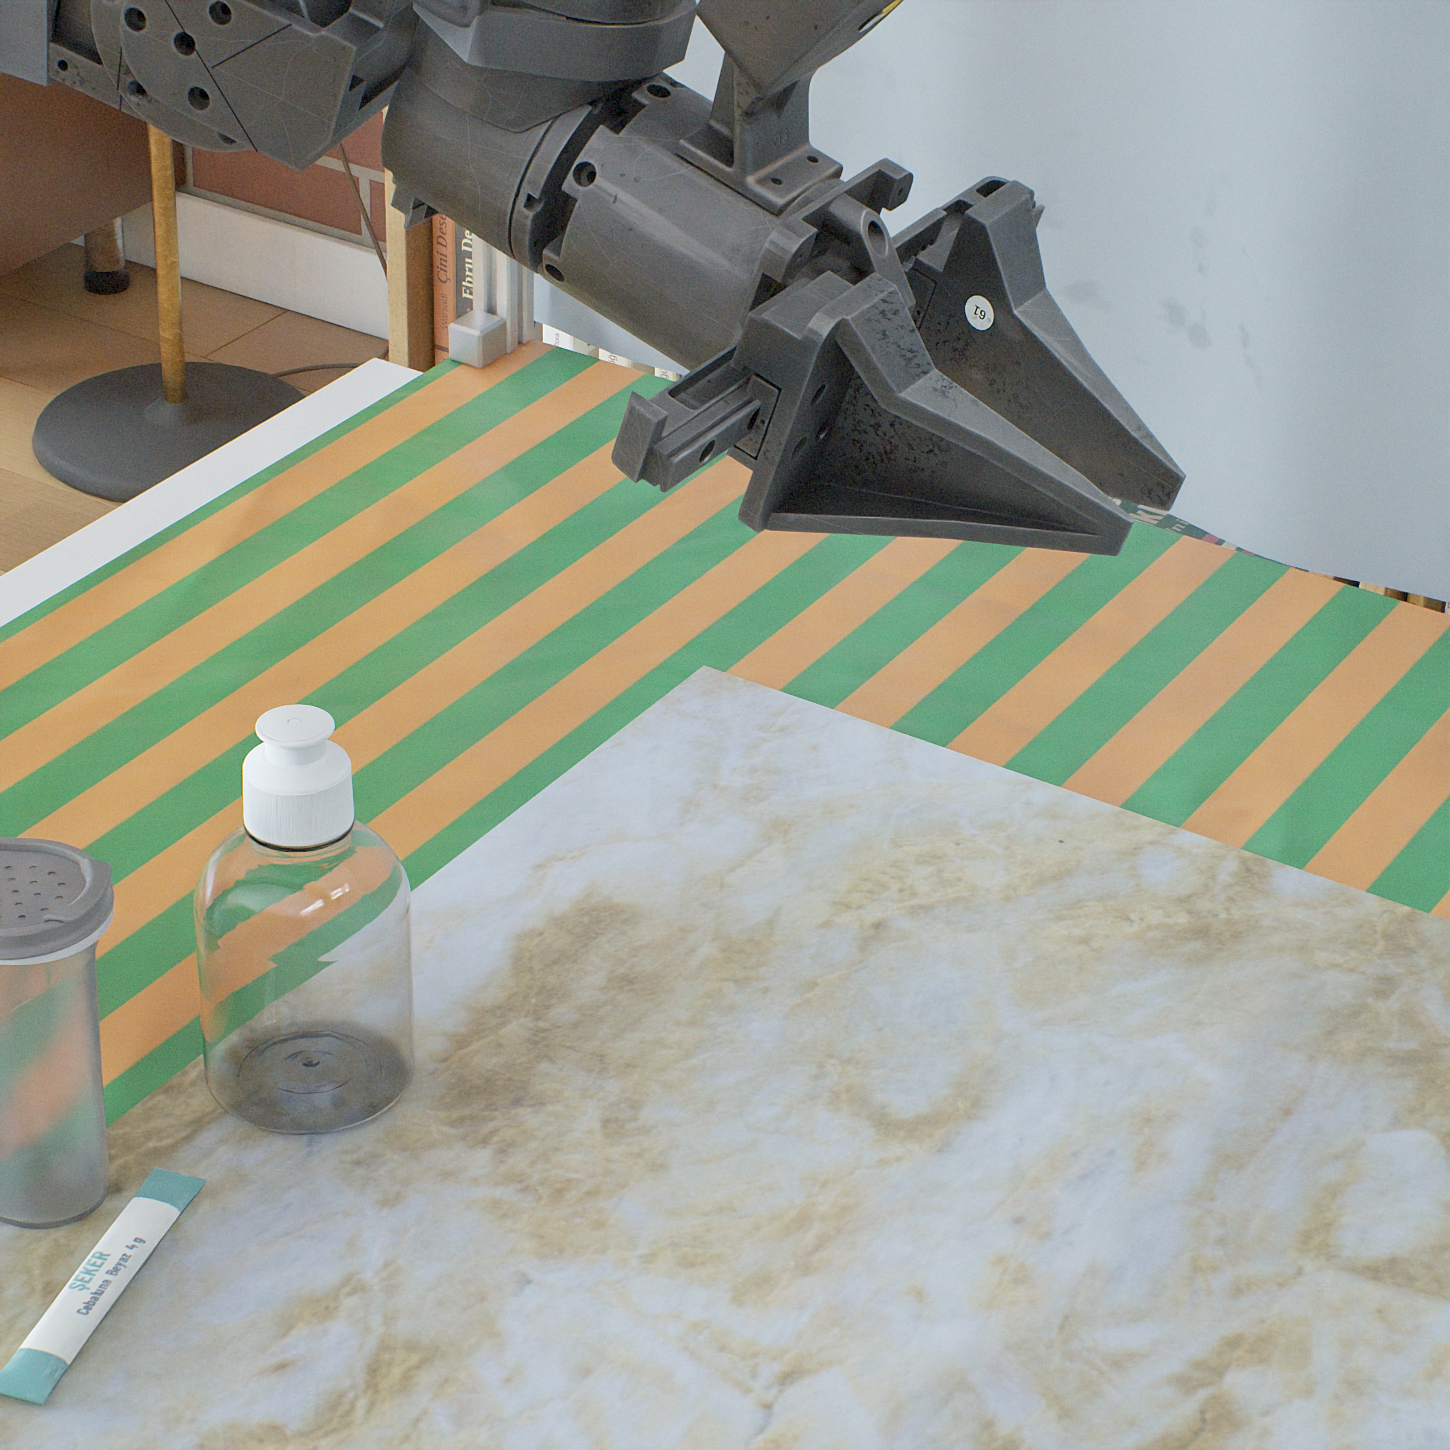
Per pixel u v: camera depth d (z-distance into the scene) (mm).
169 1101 1102
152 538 1413
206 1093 1106
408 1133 1092
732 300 819
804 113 833
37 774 1263
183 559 1399
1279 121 1338
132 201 3563
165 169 3207
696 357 834
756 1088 1115
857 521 818
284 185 3559
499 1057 1126
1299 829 1252
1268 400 1391
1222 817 1258
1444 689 1337
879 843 1236
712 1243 1051
